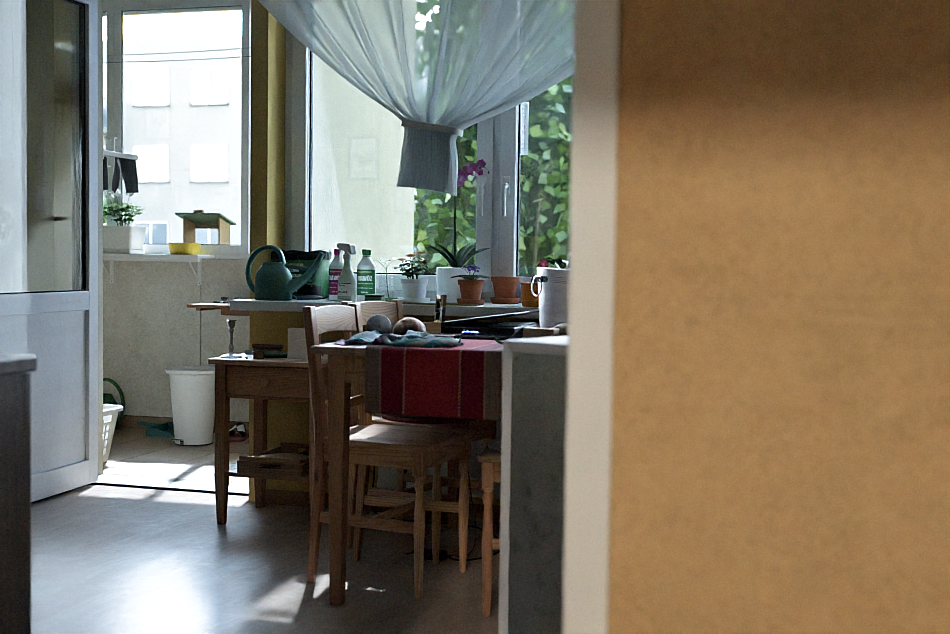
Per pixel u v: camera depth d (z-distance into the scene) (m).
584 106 1.345
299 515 4.746
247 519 4.661
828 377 1.290
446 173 4.361
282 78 5.024
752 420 1.314
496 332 4.027
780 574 1.313
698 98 1.316
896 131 1.262
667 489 1.342
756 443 1.314
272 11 4.538
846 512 1.291
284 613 3.444
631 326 1.346
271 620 3.376
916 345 1.265
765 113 1.297
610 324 1.347
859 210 1.275
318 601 3.568
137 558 4.042
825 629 1.302
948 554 1.265
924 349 1.263
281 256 4.709
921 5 1.250
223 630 3.281
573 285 1.356
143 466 5.792
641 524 1.352
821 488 1.297
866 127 1.270
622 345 1.349
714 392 1.324
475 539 4.085
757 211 1.303
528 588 2.191
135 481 5.378
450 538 4.393
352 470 4.190
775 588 1.315
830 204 1.283
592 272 1.350
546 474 2.159
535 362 2.168
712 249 1.318
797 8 1.284
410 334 3.620
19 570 2.161
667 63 1.323
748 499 1.319
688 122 1.320
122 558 4.039
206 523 4.582
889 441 1.276
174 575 3.835
